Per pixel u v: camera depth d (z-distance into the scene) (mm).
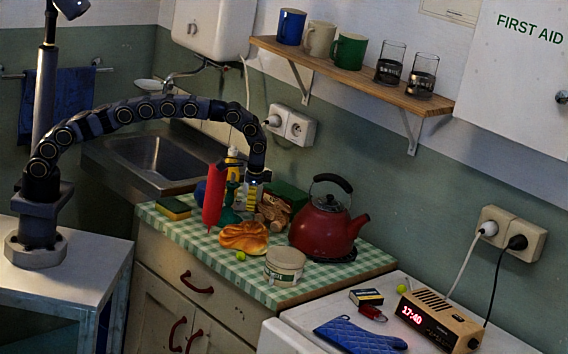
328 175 2372
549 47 1922
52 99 2299
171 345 2451
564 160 1937
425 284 2433
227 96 2908
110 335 2628
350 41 2338
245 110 2228
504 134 2035
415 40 2333
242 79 2843
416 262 2444
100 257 2422
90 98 2933
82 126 2203
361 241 2555
